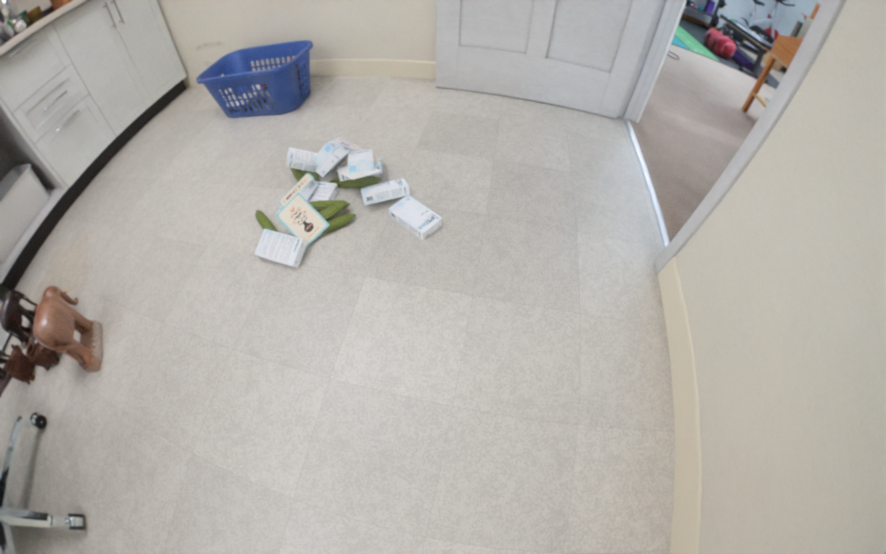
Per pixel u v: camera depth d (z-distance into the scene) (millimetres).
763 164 507
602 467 655
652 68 1215
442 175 1178
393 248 996
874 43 179
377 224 1048
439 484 649
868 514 149
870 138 234
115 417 664
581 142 1325
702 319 692
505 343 834
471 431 714
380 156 1241
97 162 1290
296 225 987
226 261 969
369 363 802
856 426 224
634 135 1391
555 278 942
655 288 923
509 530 589
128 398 701
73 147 1076
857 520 161
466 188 1141
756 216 532
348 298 902
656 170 1249
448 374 790
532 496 629
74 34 841
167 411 697
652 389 753
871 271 247
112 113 1258
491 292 916
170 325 838
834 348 301
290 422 713
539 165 1222
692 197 1167
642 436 688
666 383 759
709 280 687
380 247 998
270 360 797
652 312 878
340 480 646
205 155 1302
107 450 608
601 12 1066
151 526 522
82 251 1001
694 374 673
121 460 601
